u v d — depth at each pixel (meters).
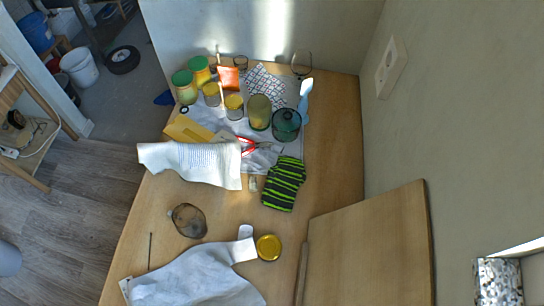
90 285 1.242
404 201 0.377
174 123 0.758
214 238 0.589
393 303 0.318
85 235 1.393
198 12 0.799
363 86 0.824
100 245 1.369
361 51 0.826
